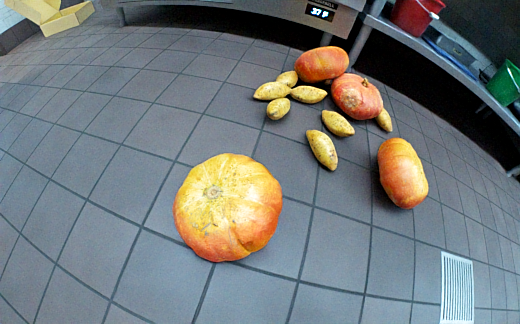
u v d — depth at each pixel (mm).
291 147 464
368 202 416
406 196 330
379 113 498
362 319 298
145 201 374
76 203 355
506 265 348
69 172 385
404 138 543
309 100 521
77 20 829
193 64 598
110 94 512
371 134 523
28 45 779
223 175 291
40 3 724
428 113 666
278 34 787
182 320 285
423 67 932
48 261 291
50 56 661
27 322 224
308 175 433
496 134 823
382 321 295
